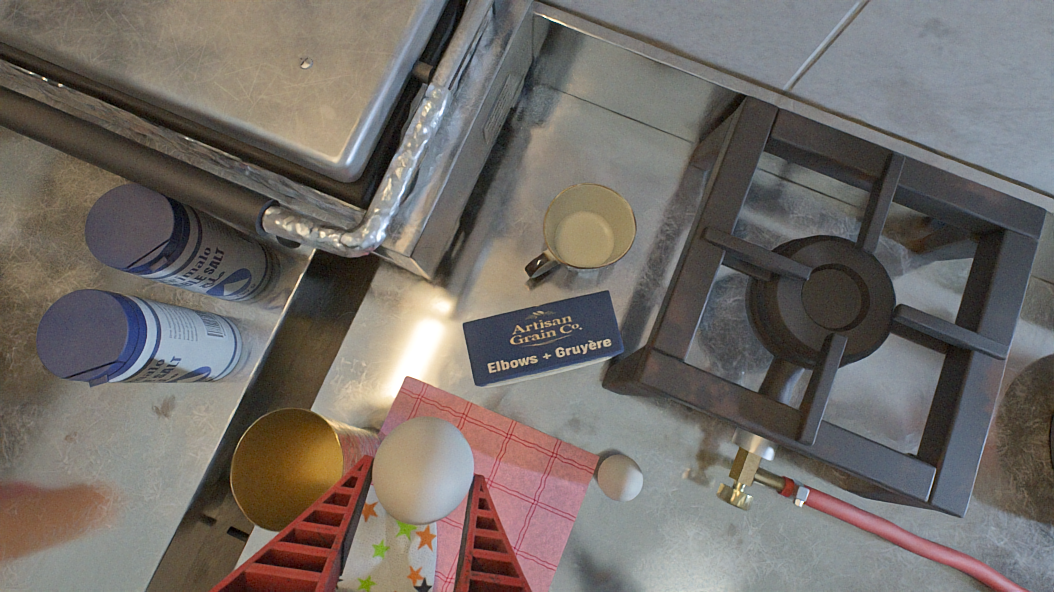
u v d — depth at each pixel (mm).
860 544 547
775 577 542
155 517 550
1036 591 542
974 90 427
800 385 573
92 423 565
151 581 543
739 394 435
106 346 413
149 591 546
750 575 542
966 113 452
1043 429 568
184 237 443
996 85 415
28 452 560
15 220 601
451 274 590
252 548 542
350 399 567
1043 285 594
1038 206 465
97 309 418
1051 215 491
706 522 550
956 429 432
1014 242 458
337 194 395
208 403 570
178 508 552
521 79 576
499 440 558
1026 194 490
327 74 364
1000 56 391
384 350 576
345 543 204
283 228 368
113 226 429
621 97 589
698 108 552
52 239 597
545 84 628
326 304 717
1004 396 573
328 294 711
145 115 406
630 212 537
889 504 554
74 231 599
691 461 559
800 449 429
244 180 452
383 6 373
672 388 435
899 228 603
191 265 464
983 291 457
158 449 561
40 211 603
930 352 580
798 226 602
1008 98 421
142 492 554
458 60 393
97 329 415
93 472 557
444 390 569
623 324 582
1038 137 445
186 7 372
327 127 358
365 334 578
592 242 591
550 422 565
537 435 559
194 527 600
